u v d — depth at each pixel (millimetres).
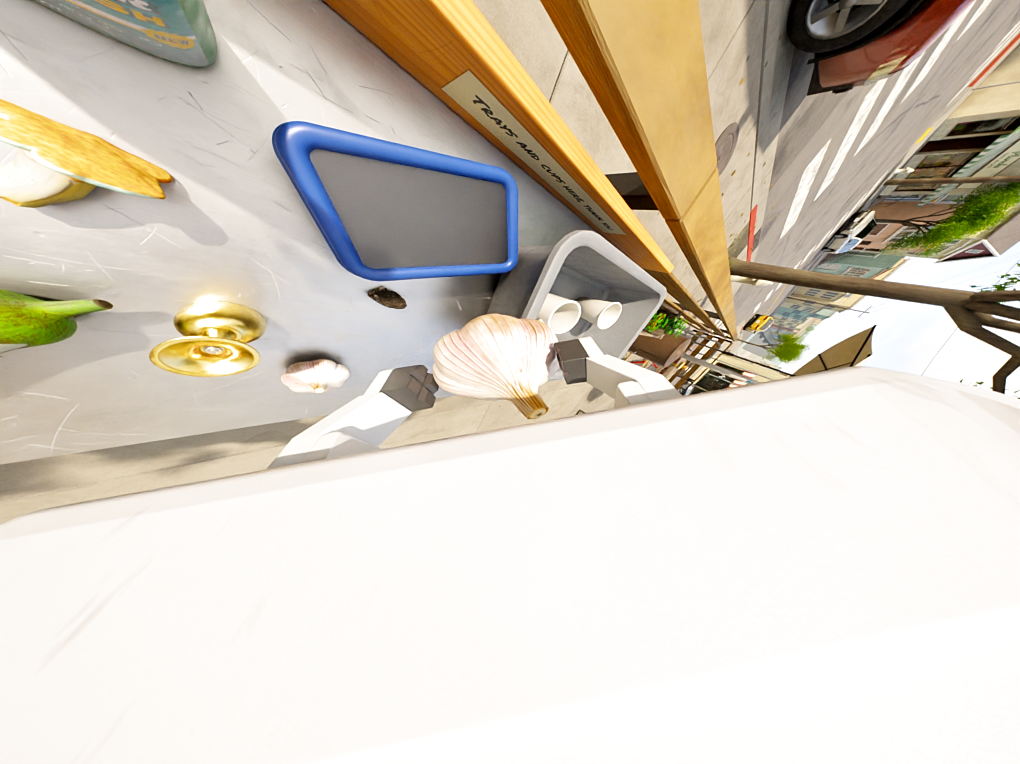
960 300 2526
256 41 144
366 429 71
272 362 254
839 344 3183
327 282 240
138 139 141
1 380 164
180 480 953
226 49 141
